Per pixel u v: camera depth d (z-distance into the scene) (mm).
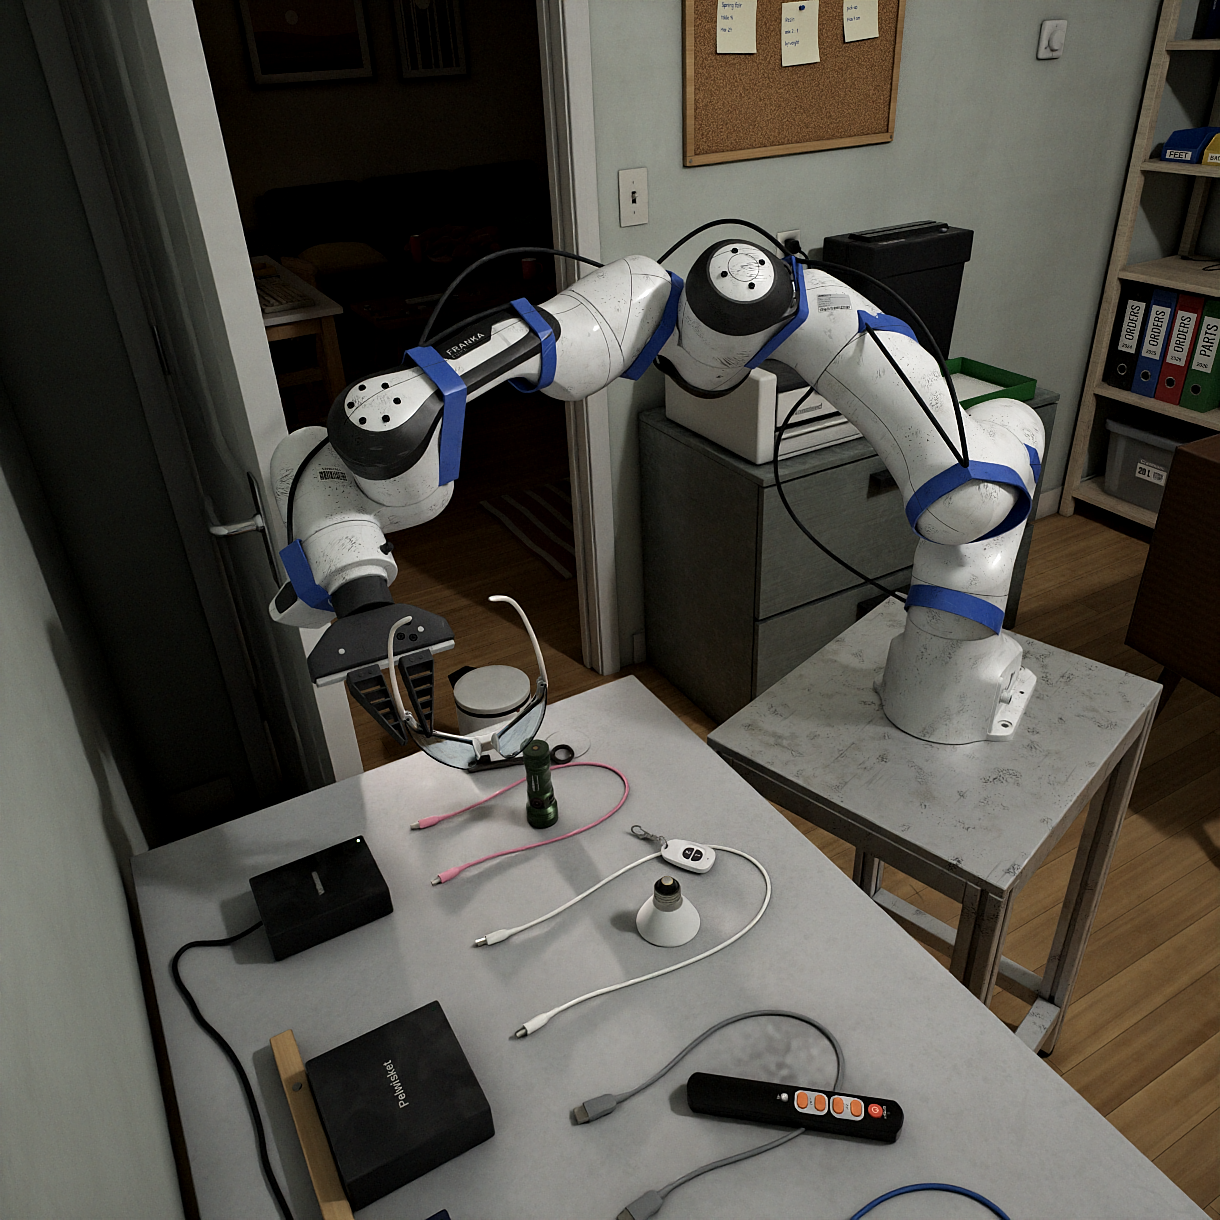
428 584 3162
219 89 5232
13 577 993
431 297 4686
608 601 2567
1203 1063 1631
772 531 2064
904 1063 834
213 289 1032
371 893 976
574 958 943
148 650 2027
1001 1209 729
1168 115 2850
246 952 966
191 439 1823
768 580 2122
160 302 1658
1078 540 3223
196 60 924
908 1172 755
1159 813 2134
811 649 2292
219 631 2071
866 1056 841
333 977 936
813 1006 886
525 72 5975
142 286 1740
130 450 1845
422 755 1217
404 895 1021
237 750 2228
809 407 2039
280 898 975
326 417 3947
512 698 2134
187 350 1439
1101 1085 1607
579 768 1183
